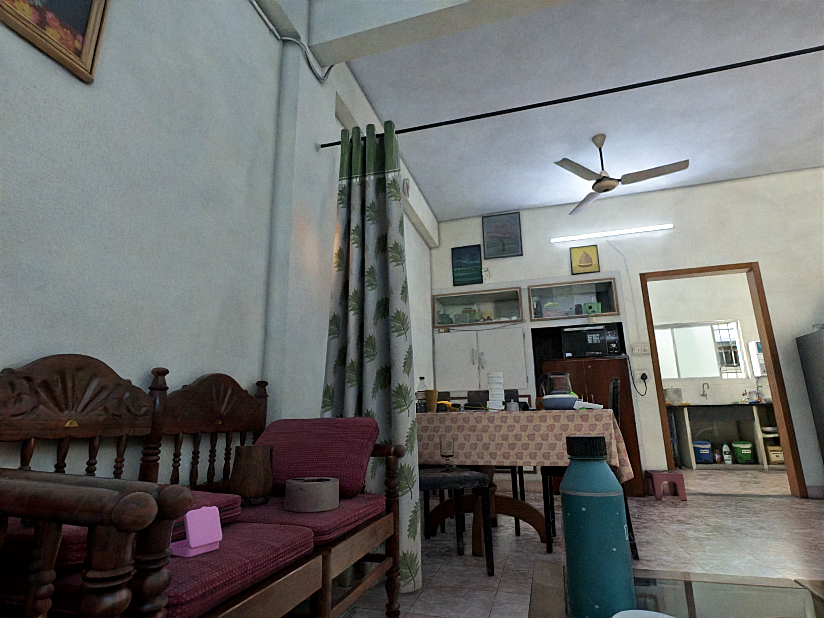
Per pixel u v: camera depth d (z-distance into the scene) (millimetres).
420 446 2512
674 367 6902
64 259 1193
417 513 1877
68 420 1108
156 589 629
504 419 2409
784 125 3691
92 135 1301
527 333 4794
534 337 5193
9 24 1100
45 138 1171
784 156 4139
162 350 1476
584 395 4312
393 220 2147
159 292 1485
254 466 1390
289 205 2153
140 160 1457
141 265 1426
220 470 1685
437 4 2248
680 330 6962
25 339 1085
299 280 2151
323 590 1082
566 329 4448
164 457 1447
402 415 1929
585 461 610
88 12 1300
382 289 2192
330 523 1192
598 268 4717
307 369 2151
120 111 1399
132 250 1399
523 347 4756
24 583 770
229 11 1982
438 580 2030
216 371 1711
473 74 3099
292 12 2314
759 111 3516
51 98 1195
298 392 2055
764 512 3288
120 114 1398
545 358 5104
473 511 2757
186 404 1477
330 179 2586
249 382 1895
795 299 4144
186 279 1605
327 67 2680
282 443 1663
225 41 1937
